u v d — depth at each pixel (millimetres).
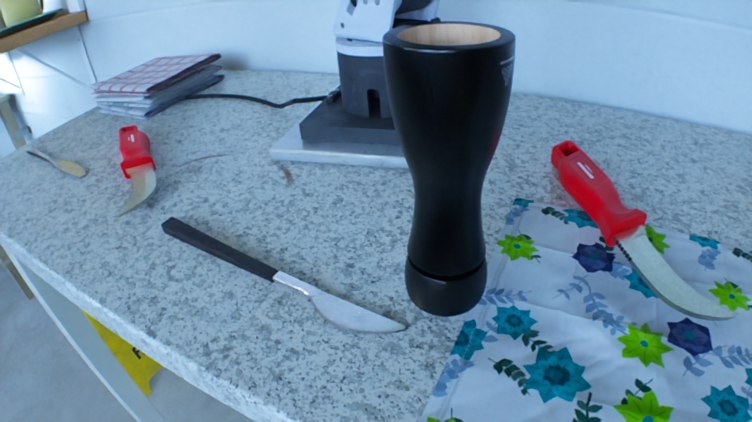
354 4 354
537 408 183
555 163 351
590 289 240
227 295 259
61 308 580
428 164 166
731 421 158
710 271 240
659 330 210
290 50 651
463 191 175
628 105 473
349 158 378
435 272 198
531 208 311
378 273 268
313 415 190
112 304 255
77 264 291
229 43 697
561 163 331
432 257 196
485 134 155
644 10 408
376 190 346
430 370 207
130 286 269
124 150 413
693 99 430
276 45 657
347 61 380
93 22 837
